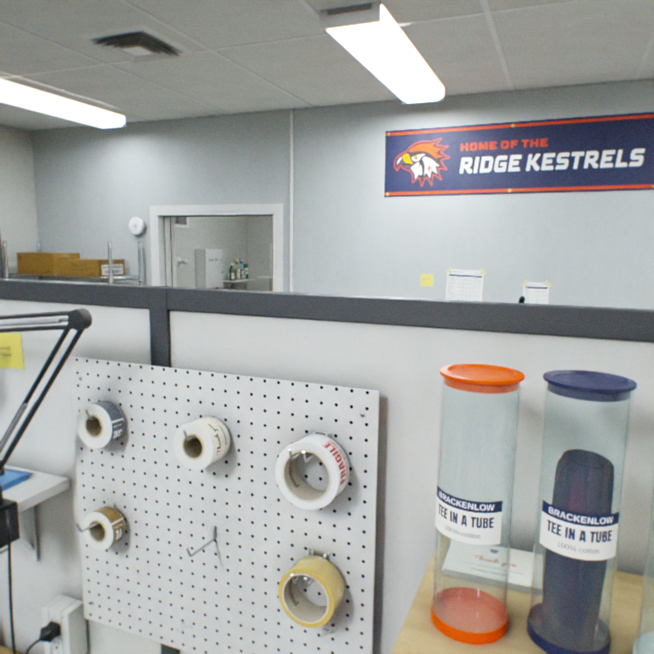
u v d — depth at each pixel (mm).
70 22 2297
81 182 4467
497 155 3295
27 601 1293
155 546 1085
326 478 926
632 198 3070
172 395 1022
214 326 1006
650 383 759
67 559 1226
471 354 843
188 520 1046
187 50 2601
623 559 802
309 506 876
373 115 3536
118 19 2260
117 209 4371
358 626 941
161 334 1041
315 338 935
